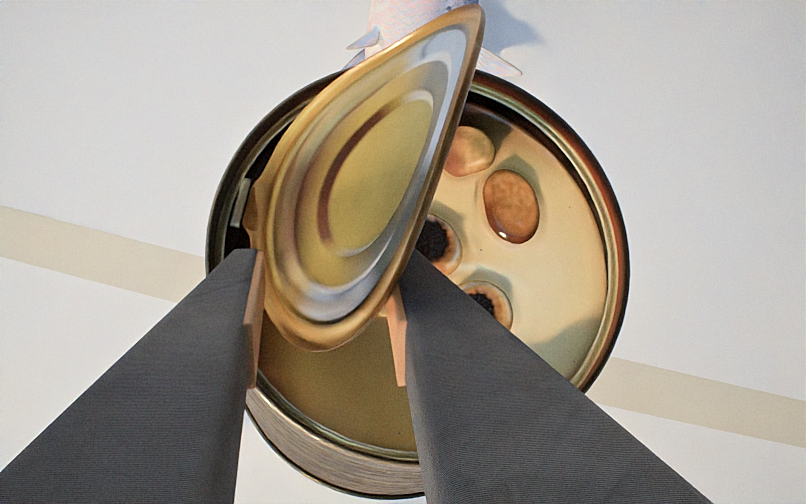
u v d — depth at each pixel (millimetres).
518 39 523
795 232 511
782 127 534
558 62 522
